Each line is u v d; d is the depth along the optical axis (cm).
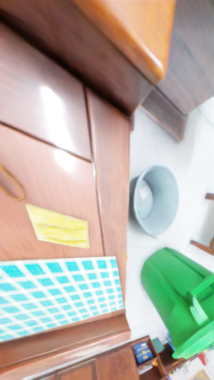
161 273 66.1
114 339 48.6
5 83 12.8
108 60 11.7
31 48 12.2
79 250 28.0
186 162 53.6
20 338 38.5
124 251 33.7
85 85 15.6
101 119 17.1
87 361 150.7
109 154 19.7
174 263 65.2
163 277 63.9
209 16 17.7
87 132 17.3
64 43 11.4
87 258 29.8
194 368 261.7
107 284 38.3
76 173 19.5
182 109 35.4
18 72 12.7
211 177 63.7
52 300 33.1
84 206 22.9
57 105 14.9
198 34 19.8
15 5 9.9
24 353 35.7
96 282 35.8
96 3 8.2
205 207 75.4
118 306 49.4
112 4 8.3
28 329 36.1
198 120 45.7
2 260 22.8
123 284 42.9
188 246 93.9
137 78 12.4
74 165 18.9
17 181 16.8
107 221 26.5
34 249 23.9
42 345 38.6
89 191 21.8
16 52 12.1
